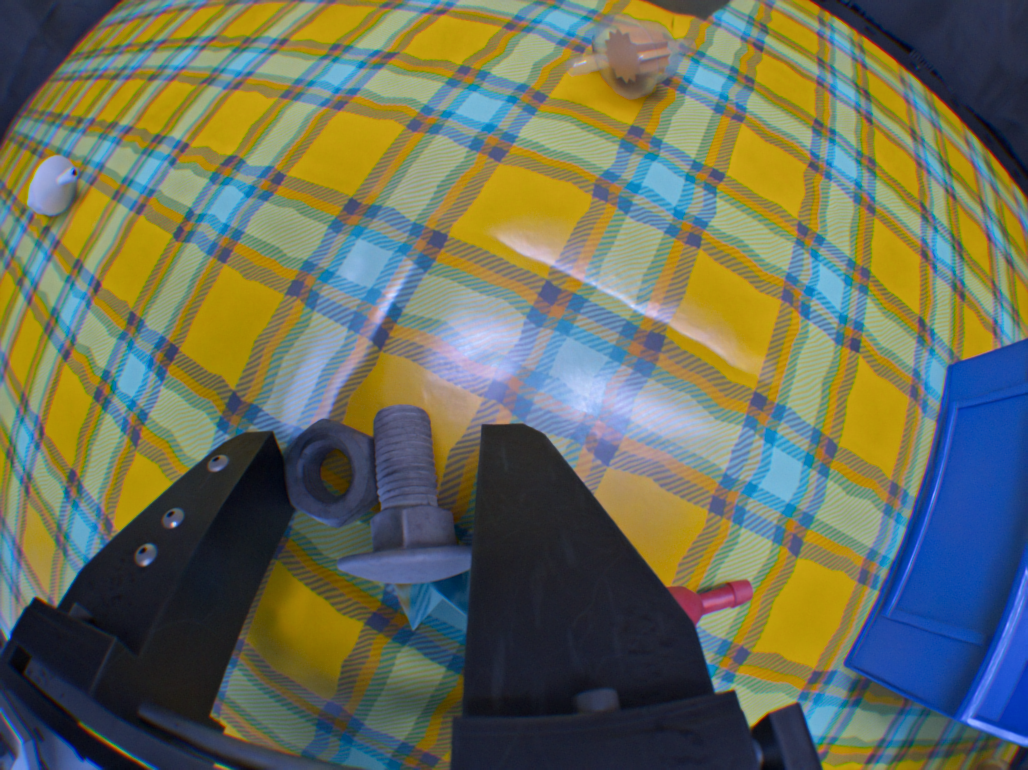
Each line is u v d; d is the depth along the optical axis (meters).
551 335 0.131
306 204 0.140
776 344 0.132
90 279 0.137
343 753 0.104
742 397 0.128
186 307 0.134
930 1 0.133
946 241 0.144
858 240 0.142
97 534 0.115
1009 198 0.161
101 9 0.202
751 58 0.162
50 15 0.139
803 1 0.185
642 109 0.150
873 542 0.118
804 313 0.135
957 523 0.092
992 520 0.076
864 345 0.133
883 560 0.117
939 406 0.129
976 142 0.170
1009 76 0.118
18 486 0.116
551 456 0.094
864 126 0.157
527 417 0.127
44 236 0.144
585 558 0.069
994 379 0.098
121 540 0.067
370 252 0.135
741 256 0.138
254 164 0.145
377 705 0.108
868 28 0.189
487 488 0.085
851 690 0.107
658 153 0.146
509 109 0.149
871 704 0.104
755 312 0.134
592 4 0.166
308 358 0.129
